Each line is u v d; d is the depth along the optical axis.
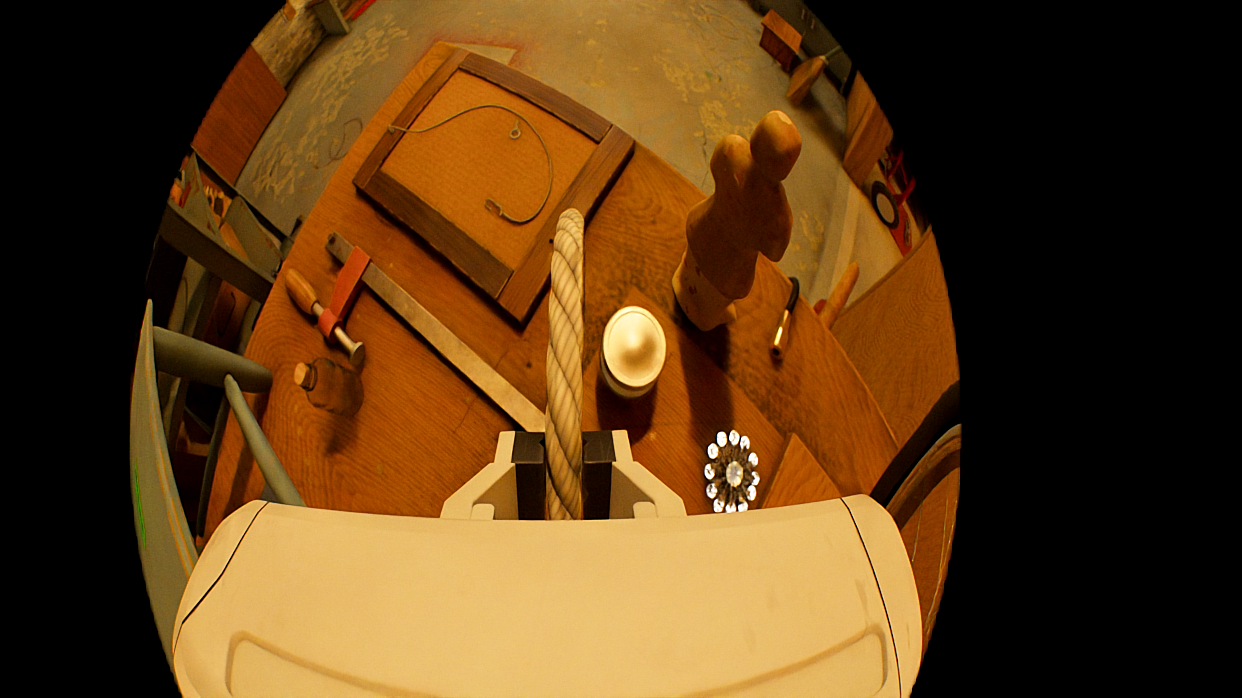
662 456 0.388
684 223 0.404
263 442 0.313
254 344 0.448
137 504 0.132
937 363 0.282
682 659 0.062
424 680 0.061
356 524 0.088
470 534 0.087
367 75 1.375
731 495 0.366
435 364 0.416
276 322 0.446
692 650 0.063
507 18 1.325
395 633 0.068
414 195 0.417
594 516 0.129
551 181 0.404
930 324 0.317
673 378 0.392
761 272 0.392
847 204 1.122
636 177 0.413
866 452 0.361
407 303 0.410
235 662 0.056
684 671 0.060
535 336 0.408
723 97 1.202
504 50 1.303
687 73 1.224
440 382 0.414
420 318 0.407
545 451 0.138
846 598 0.063
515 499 0.126
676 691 0.058
